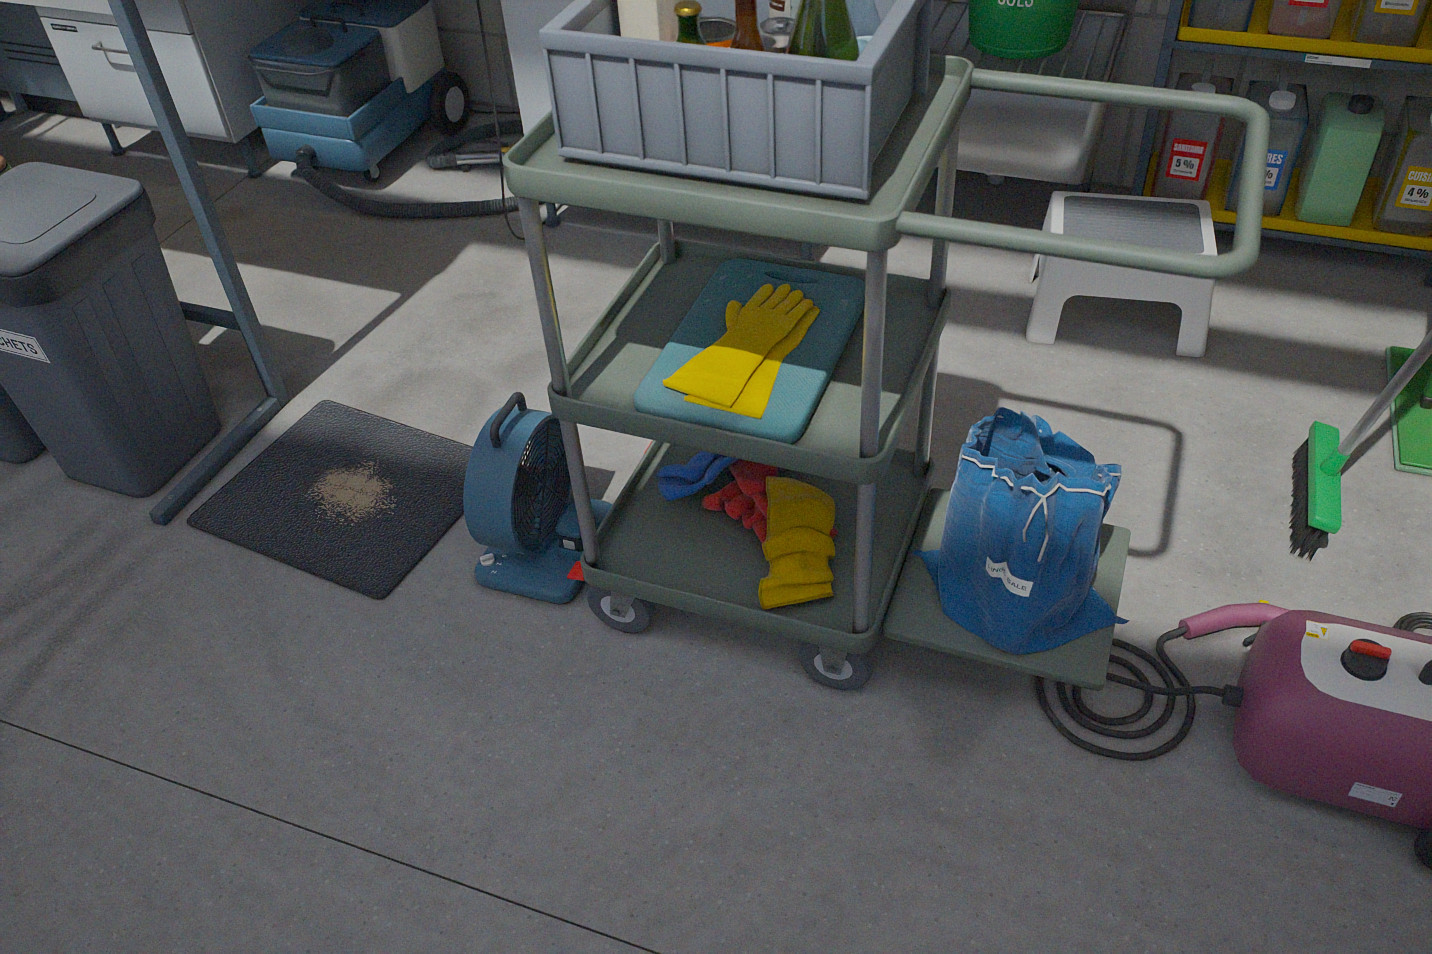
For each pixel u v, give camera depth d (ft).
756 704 6.366
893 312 5.984
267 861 5.824
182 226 10.465
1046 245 4.119
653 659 6.627
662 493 6.649
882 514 6.588
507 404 6.563
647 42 4.348
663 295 6.200
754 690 6.435
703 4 5.196
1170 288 8.105
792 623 5.941
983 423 5.671
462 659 6.696
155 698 6.603
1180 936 5.318
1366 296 8.796
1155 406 8.000
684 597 6.123
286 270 9.826
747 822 5.848
